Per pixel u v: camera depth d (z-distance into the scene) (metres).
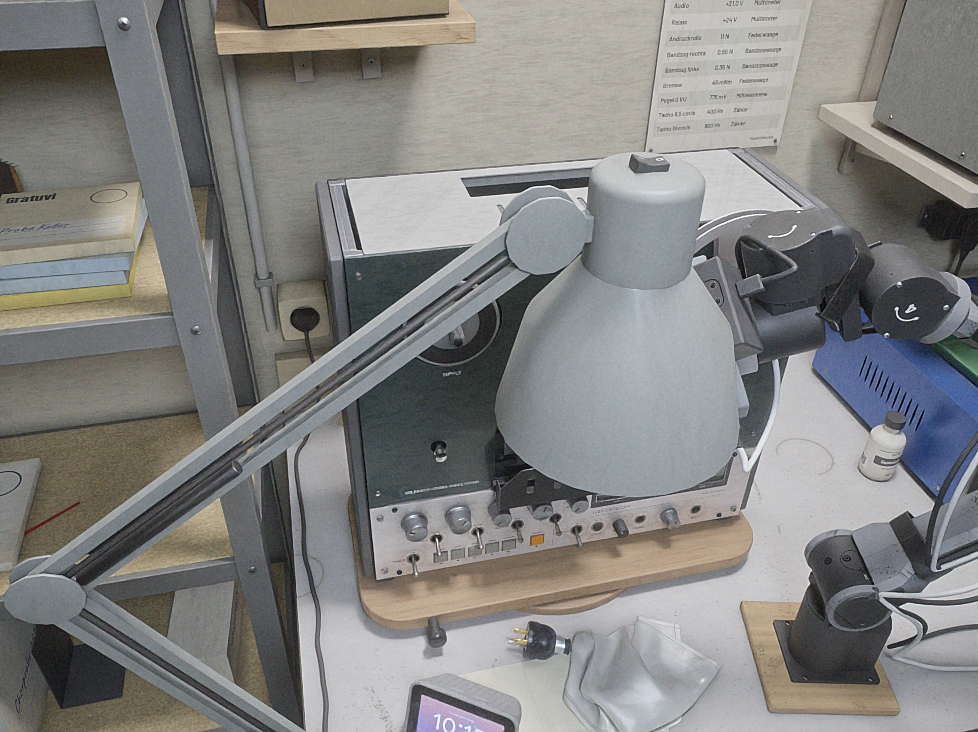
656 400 0.429
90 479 1.090
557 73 1.053
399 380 0.769
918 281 0.592
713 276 0.569
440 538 0.921
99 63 0.919
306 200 1.071
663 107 1.111
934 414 1.086
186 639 1.206
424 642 0.919
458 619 0.923
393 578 0.941
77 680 1.235
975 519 0.764
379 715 0.847
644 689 0.839
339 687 0.872
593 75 1.066
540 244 0.419
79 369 1.134
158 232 0.723
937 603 0.736
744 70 1.108
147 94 0.655
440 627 0.935
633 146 1.140
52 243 0.761
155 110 0.663
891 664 0.906
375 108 1.023
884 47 1.129
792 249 0.580
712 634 0.934
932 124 0.979
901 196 1.306
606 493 0.451
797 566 1.017
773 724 0.846
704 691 0.876
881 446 1.109
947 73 0.947
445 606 0.918
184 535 1.014
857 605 0.793
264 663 1.103
